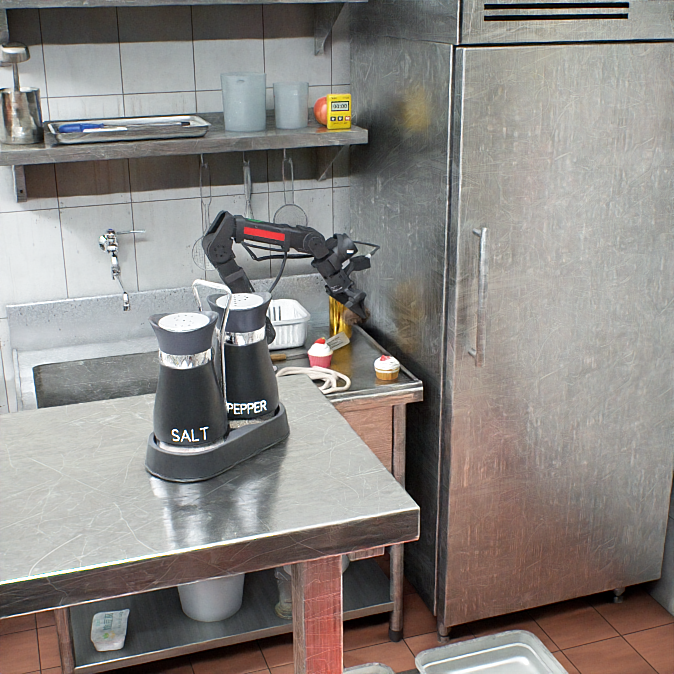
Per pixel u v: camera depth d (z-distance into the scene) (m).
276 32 2.784
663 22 2.315
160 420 0.812
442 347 2.474
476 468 2.550
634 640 2.842
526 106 2.266
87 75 2.658
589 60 2.280
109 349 2.837
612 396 2.618
